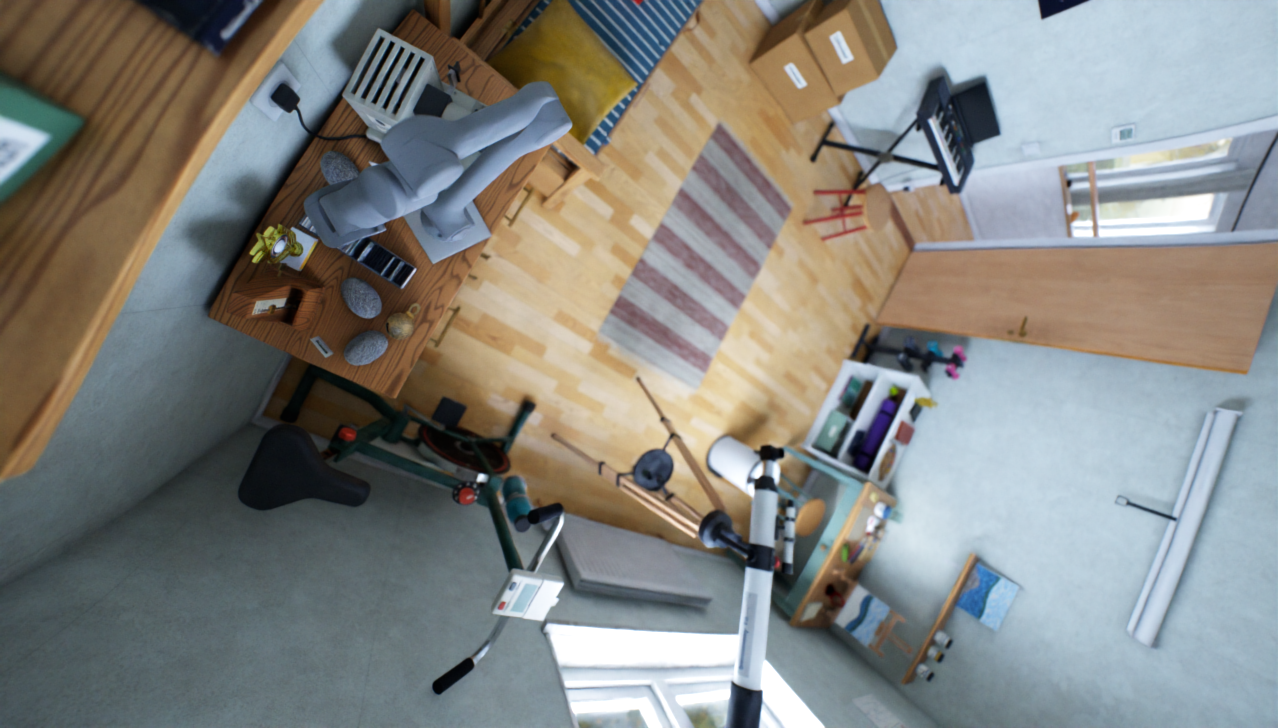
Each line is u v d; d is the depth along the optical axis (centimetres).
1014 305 233.7
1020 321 225.9
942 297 278.1
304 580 82.8
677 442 153.6
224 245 61.3
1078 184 522.3
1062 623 158.8
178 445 79.0
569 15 104.6
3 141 17.1
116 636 50.3
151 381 58.6
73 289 20.6
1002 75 161.4
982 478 218.6
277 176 65.8
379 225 51.3
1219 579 128.3
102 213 20.6
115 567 58.1
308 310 70.7
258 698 55.0
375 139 70.2
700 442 242.9
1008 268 248.6
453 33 101.2
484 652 85.6
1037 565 177.9
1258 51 109.0
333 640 73.7
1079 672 145.7
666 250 201.4
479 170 60.6
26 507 44.7
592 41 109.1
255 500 72.1
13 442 20.4
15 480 41.4
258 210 66.0
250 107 48.6
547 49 102.7
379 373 82.6
